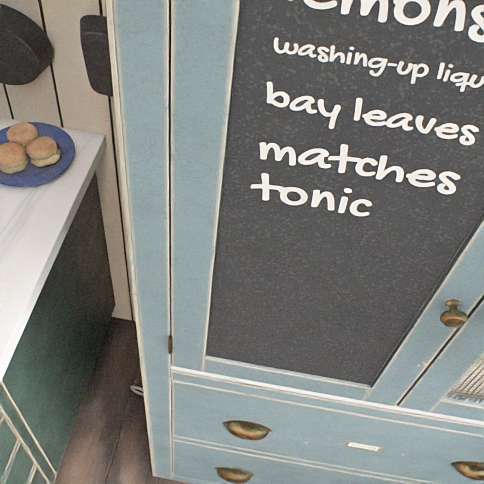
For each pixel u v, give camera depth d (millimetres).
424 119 561
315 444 1276
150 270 838
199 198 699
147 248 797
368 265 755
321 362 982
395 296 798
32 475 1438
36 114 1380
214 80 561
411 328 849
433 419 1079
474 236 671
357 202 667
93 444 1818
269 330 926
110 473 1768
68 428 1698
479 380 954
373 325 865
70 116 1368
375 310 833
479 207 641
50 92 1319
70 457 1787
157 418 1308
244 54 538
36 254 1163
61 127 1395
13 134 1300
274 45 525
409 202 653
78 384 1723
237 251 777
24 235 1190
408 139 584
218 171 658
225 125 604
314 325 892
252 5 498
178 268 823
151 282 863
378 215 678
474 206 641
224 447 1390
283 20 505
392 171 621
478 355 875
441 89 532
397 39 500
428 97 541
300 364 1000
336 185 652
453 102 540
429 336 855
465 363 899
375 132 584
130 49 548
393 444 1206
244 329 936
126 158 666
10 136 1298
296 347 955
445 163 600
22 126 1313
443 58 507
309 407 1123
